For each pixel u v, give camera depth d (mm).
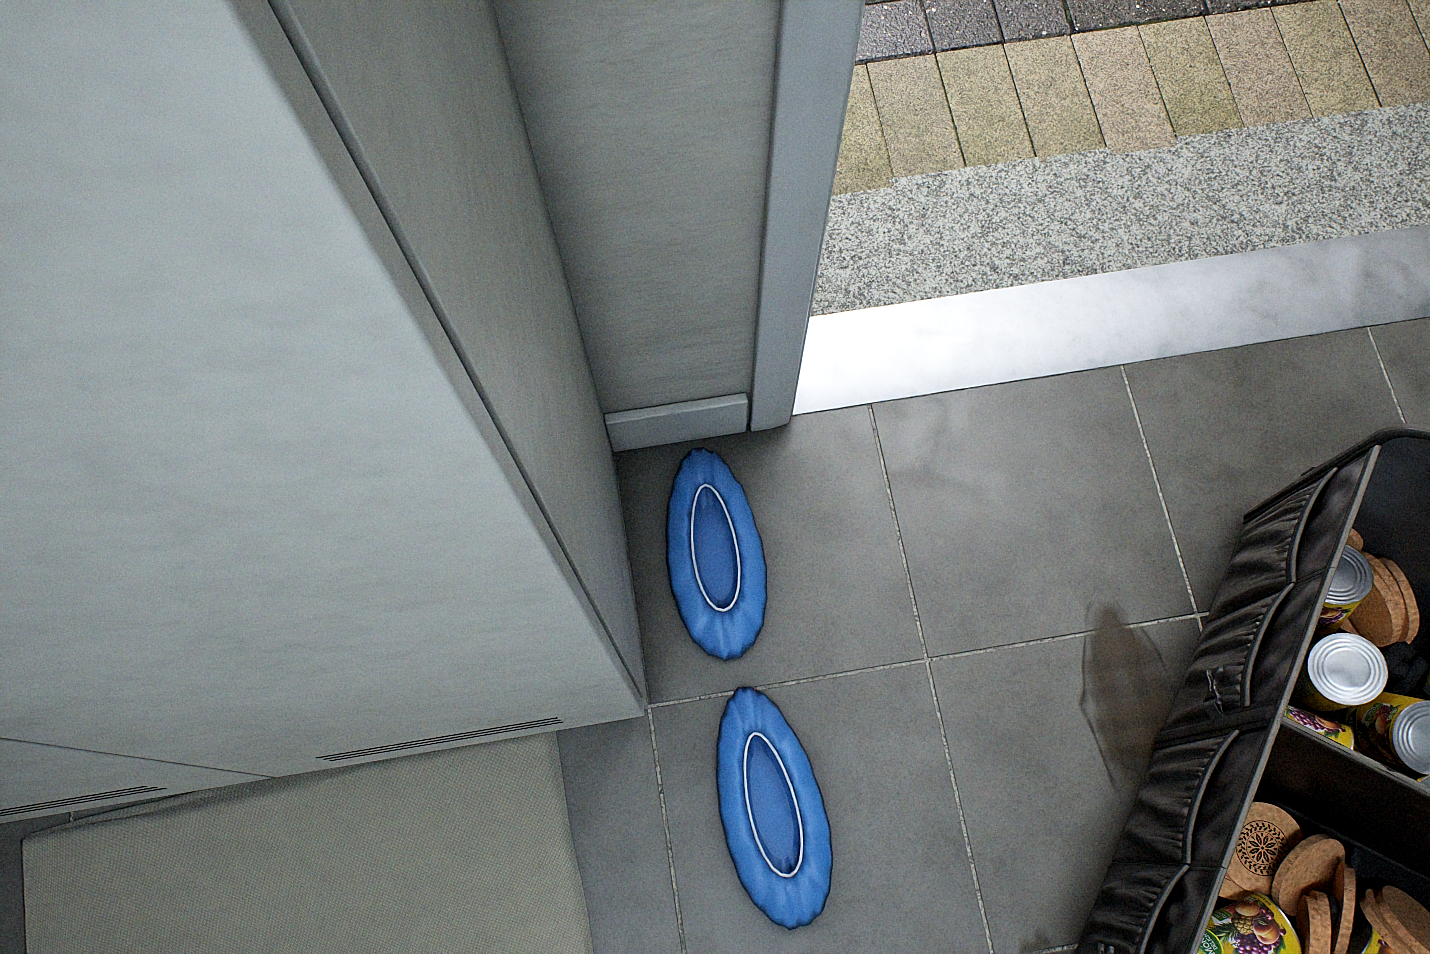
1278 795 1205
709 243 956
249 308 265
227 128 204
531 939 1190
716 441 1375
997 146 1510
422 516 433
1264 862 1174
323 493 391
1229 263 1449
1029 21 1574
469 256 388
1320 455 1369
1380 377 1402
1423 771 1139
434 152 347
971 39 1565
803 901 1185
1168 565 1325
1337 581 1190
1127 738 1262
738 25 705
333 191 228
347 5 254
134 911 1200
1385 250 1452
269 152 212
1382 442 1061
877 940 1196
